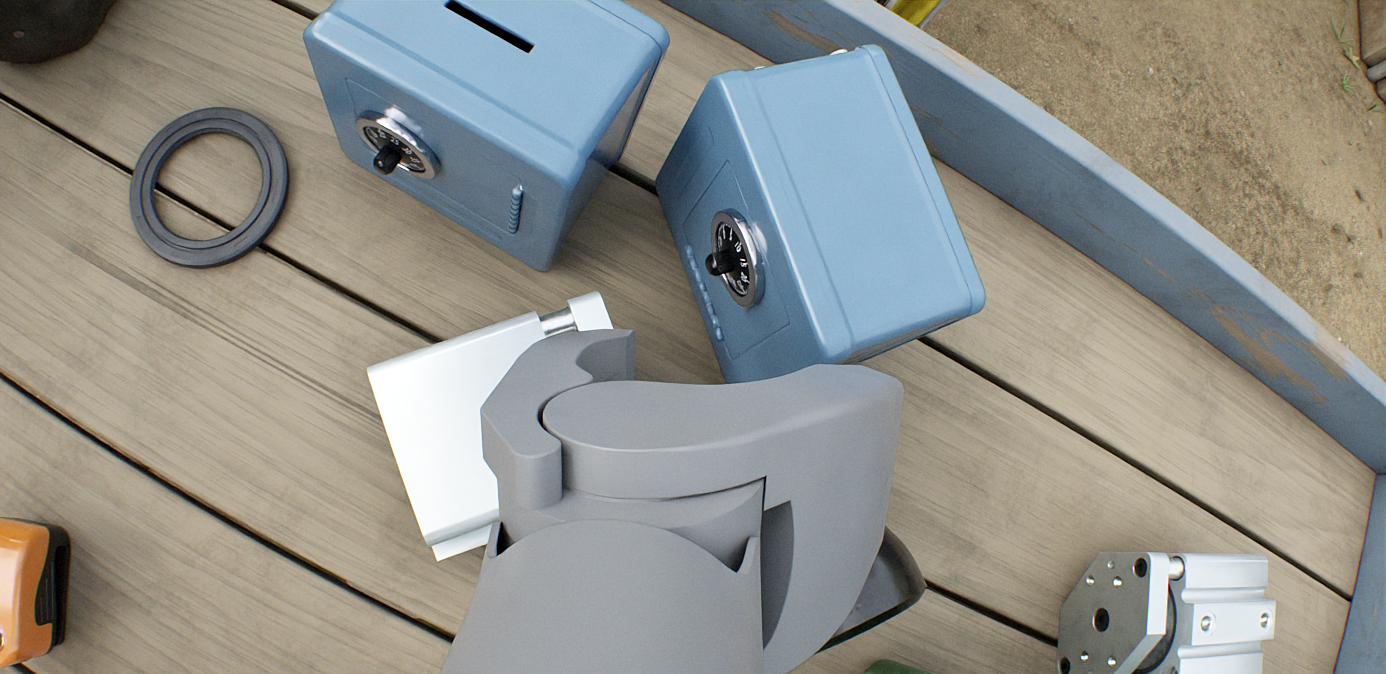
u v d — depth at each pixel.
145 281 0.379
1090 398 0.502
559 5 0.323
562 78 0.318
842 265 0.334
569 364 0.231
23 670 0.330
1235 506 0.521
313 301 0.400
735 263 0.364
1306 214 1.686
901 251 0.342
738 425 0.197
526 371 0.225
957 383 0.480
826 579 0.231
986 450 0.477
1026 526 0.475
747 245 0.349
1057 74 1.539
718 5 0.460
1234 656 0.409
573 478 0.188
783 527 0.216
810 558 0.222
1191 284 0.489
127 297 0.375
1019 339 0.496
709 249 0.405
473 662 0.134
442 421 0.332
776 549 0.221
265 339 0.390
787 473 0.205
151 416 0.369
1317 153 1.743
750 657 0.156
